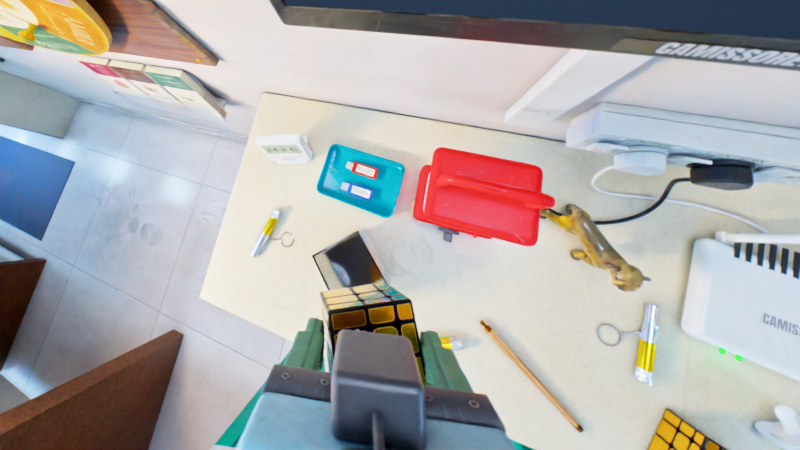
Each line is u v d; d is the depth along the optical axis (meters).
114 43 0.547
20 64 1.219
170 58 0.545
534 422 0.377
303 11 0.203
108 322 1.484
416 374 0.110
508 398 0.392
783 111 0.257
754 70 0.223
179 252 1.491
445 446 0.103
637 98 0.303
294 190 0.561
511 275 0.432
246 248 0.553
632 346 0.373
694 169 0.319
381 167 0.526
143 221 1.603
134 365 1.103
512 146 0.482
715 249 0.357
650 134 0.303
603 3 0.131
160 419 1.279
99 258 1.610
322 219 0.531
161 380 1.264
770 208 0.373
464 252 0.457
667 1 0.120
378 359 0.118
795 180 0.296
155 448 1.249
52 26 0.452
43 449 0.822
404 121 0.543
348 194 0.528
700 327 0.341
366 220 0.510
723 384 0.339
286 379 0.138
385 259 0.484
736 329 0.331
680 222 0.395
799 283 0.326
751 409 0.327
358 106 0.577
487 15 0.158
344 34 0.340
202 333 1.341
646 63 0.251
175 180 1.624
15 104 1.691
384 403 0.104
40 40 0.555
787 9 0.108
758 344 0.322
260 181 0.586
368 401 0.106
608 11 0.134
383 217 0.504
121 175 1.737
